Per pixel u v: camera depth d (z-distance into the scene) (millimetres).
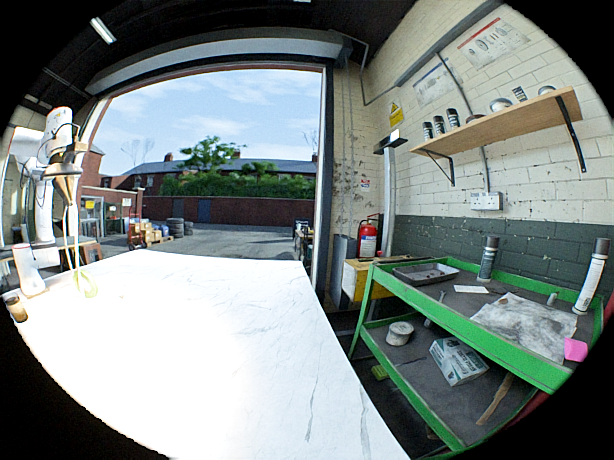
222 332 372
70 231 945
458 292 390
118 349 143
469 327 191
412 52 679
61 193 122
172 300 479
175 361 202
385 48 960
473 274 515
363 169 1472
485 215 538
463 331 199
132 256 827
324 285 1372
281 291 713
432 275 548
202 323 393
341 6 541
